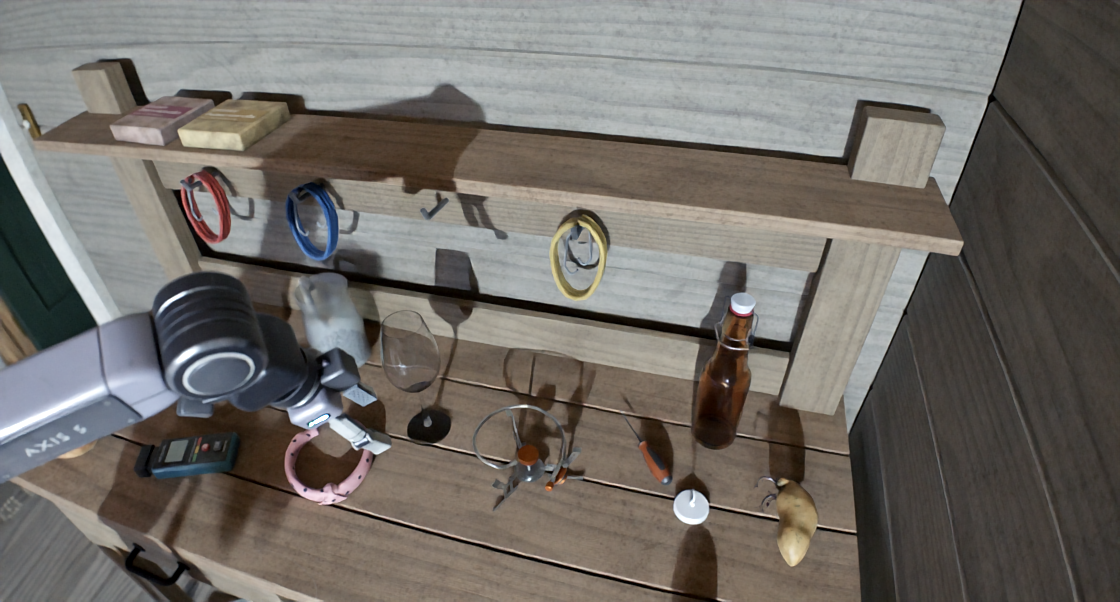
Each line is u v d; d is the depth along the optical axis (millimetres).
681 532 802
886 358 929
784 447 904
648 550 783
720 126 780
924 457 718
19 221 2012
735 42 710
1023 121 578
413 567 771
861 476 952
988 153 657
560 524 816
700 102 767
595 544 792
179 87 974
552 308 1065
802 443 909
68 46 986
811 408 952
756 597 728
